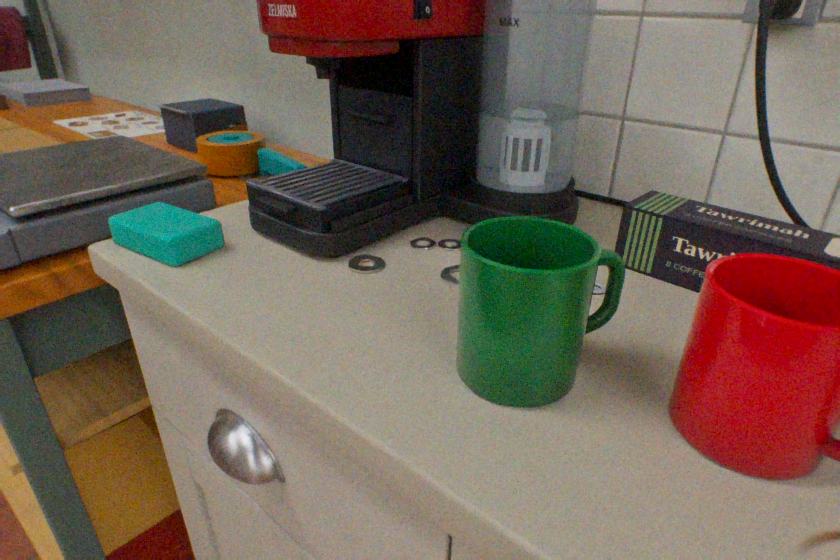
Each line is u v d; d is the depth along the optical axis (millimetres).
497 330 304
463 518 269
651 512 262
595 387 346
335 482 383
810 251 396
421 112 527
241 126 971
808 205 542
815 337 238
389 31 450
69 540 710
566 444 302
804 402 253
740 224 443
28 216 569
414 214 566
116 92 1526
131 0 1292
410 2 457
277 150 1020
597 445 301
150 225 500
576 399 336
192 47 1189
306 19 440
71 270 580
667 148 610
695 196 609
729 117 561
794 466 273
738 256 302
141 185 632
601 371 361
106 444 1080
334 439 329
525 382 315
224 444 449
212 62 1158
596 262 296
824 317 294
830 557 242
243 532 595
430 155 559
